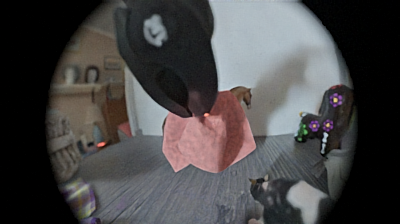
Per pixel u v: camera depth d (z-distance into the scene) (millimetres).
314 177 57
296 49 139
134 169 161
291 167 102
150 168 172
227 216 67
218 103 124
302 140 149
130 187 106
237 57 235
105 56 611
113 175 124
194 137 121
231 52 234
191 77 58
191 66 51
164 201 93
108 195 73
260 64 214
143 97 400
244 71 243
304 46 118
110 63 730
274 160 140
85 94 489
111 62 739
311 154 101
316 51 100
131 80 384
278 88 214
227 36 217
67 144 65
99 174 112
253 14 146
